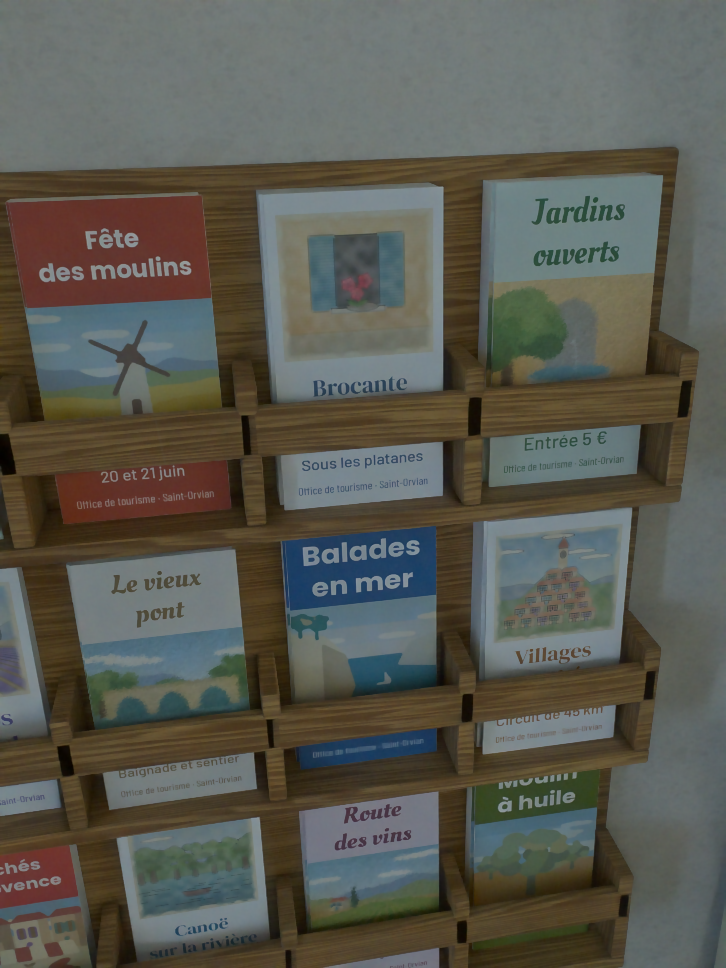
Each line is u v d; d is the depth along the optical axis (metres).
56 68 0.483
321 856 0.678
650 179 0.529
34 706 0.594
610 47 0.526
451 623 0.653
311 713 0.600
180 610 0.577
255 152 0.516
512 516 0.567
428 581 0.615
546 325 0.550
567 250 0.536
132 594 0.567
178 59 0.491
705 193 0.570
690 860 0.808
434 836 0.689
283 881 0.716
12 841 0.600
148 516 0.556
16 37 0.475
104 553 0.530
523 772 0.652
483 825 0.711
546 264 0.537
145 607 0.572
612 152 0.541
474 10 0.506
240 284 0.533
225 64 0.496
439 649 0.661
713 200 0.572
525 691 0.623
